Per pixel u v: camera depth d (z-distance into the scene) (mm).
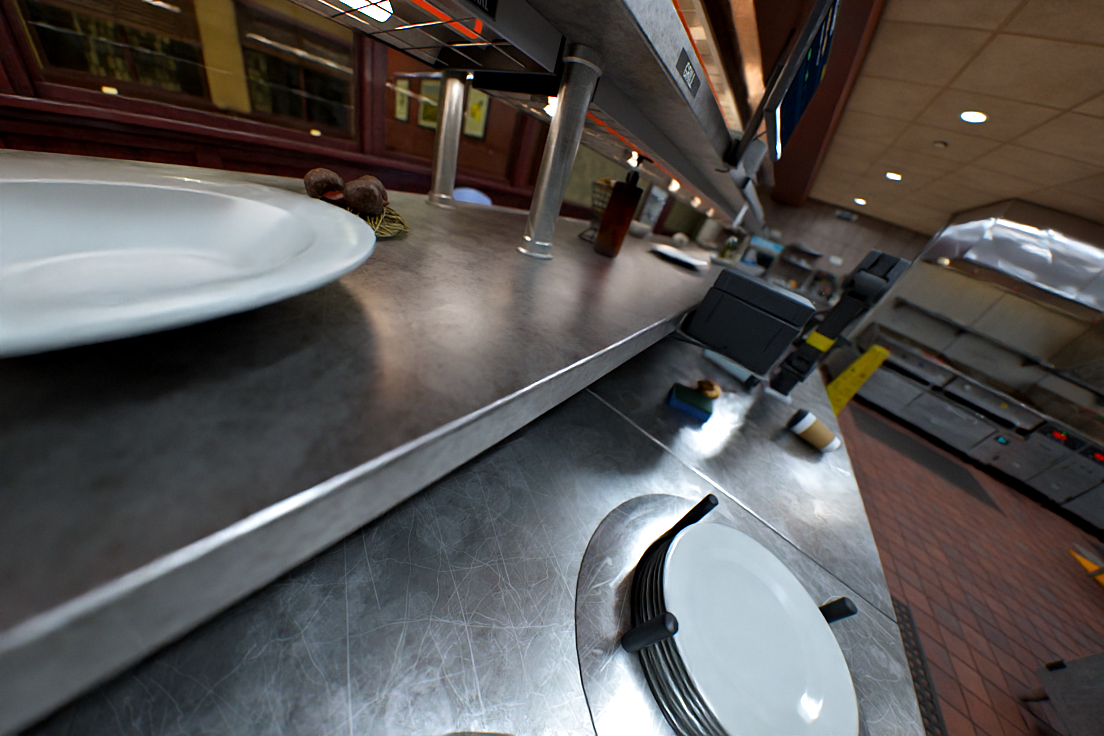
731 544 319
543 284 374
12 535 65
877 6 1095
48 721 132
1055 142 1467
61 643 59
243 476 98
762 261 5845
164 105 1012
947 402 3050
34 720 130
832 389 2724
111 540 72
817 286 5456
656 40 287
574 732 200
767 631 253
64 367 106
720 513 419
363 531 276
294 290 123
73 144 893
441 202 616
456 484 347
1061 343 2778
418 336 203
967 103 1538
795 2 1166
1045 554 1995
